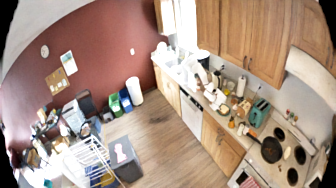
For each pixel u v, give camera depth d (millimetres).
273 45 690
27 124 1725
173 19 2452
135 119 2776
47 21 1157
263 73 866
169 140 2240
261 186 787
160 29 2588
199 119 1751
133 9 2373
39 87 1786
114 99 3015
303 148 662
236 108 1293
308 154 580
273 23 620
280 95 973
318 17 211
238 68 1471
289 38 544
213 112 1361
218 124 1331
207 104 1474
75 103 2337
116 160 1433
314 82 363
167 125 2519
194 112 1832
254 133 1019
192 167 1783
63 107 2350
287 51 596
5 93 895
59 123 2406
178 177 1697
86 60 2303
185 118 2259
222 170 1526
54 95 2109
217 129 1379
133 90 2868
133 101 3055
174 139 2241
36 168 1246
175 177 1704
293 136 815
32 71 1544
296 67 493
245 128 1026
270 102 1127
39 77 1720
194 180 1619
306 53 430
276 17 575
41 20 899
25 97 1545
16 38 498
